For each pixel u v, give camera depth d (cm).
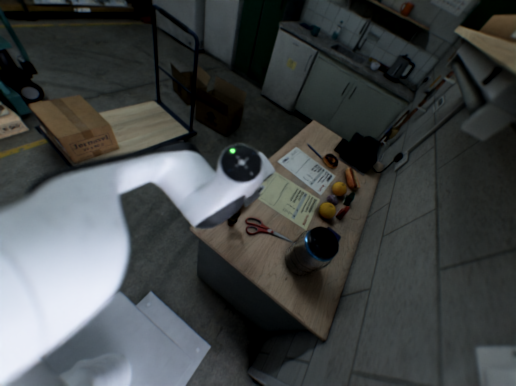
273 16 239.2
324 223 91.9
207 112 204.8
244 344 115.1
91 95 195.0
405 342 40.1
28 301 11.8
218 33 286.0
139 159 27.9
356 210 103.4
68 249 14.2
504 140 52.8
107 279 16.1
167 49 294.2
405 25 217.1
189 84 248.8
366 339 49.6
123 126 159.0
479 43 40.4
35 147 147.6
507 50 27.0
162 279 122.1
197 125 214.7
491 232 39.4
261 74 289.8
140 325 63.8
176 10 285.9
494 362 24.8
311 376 58.8
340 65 220.6
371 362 44.0
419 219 62.7
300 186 101.6
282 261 74.9
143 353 60.3
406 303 46.1
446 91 124.3
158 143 159.3
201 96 192.9
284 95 271.4
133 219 137.9
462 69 55.2
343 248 86.7
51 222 14.6
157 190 156.1
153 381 57.5
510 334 27.5
